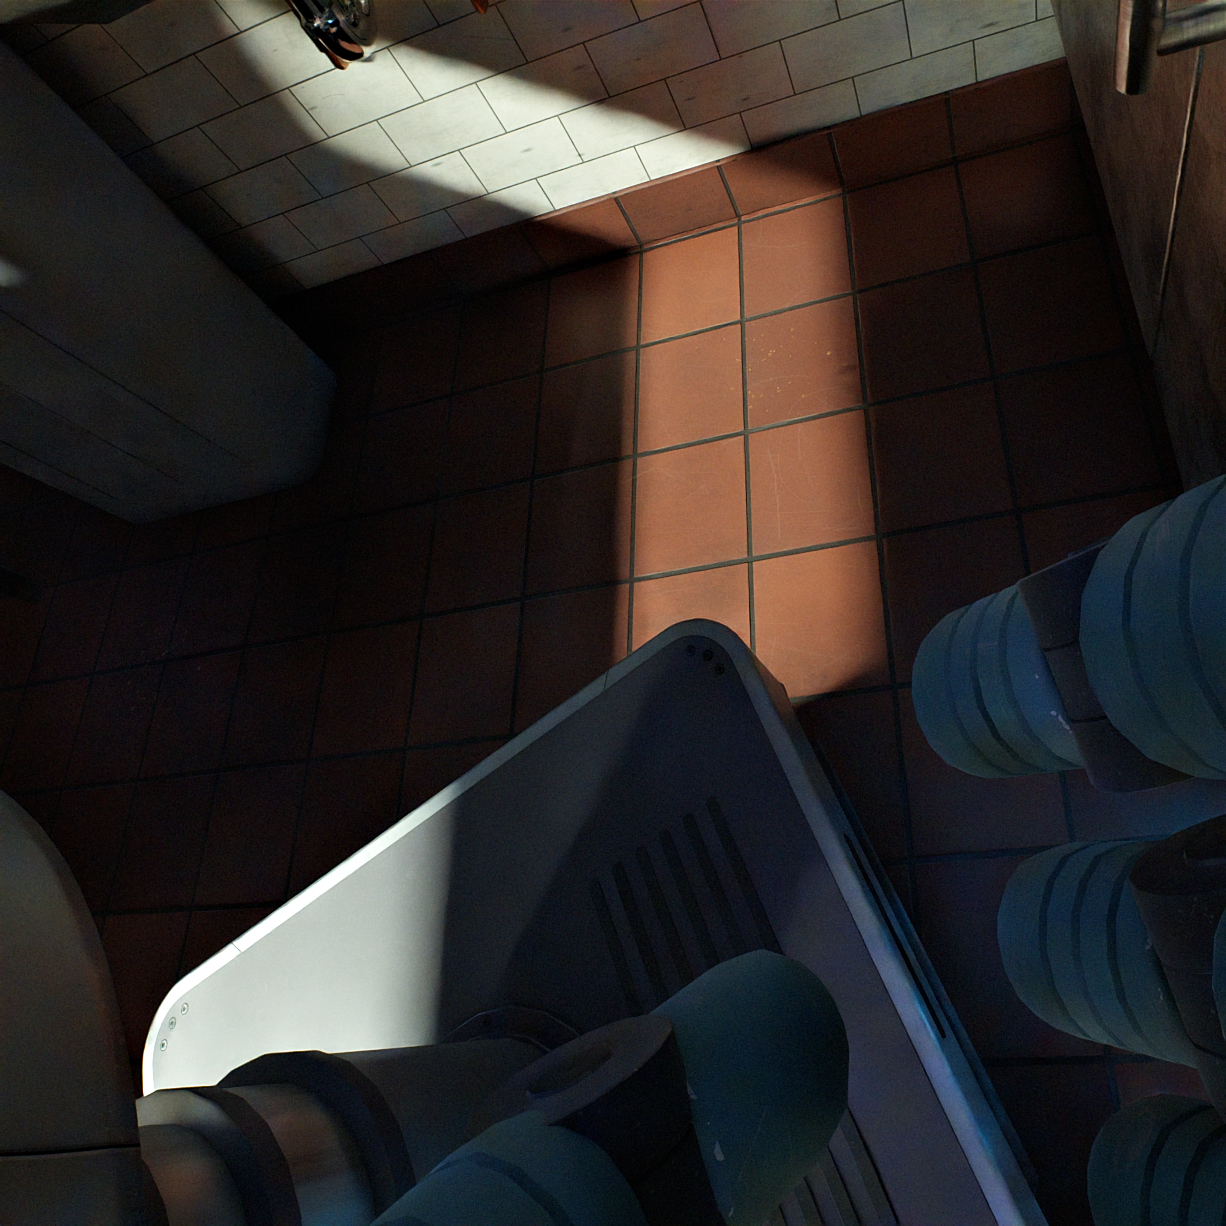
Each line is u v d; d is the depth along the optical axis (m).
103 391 1.105
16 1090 0.193
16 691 1.381
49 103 0.967
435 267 1.341
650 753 0.690
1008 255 1.107
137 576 1.393
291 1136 0.383
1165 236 0.612
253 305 1.250
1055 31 1.053
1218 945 0.094
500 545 1.180
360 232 1.289
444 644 1.145
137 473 1.290
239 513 1.372
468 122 1.135
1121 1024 0.113
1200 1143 0.118
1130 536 0.095
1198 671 0.079
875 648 0.961
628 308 1.277
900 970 0.576
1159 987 0.107
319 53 1.041
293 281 1.369
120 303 1.032
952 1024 0.692
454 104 1.111
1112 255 1.060
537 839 0.691
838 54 1.072
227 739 1.199
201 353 1.145
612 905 0.651
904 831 0.876
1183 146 0.538
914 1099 0.542
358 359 1.426
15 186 0.917
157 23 0.996
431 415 1.320
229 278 1.211
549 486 1.193
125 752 1.251
